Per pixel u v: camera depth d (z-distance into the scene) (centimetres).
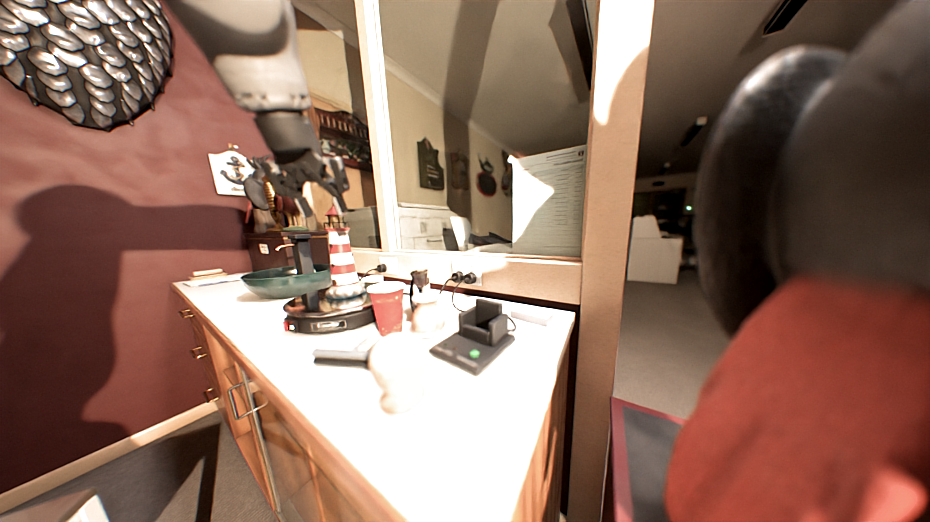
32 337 86.6
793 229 18.3
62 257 90.3
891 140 13.0
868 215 14.0
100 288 97.6
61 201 89.4
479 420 26.3
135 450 106.5
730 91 275.8
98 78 87.2
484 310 45.0
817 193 16.3
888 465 12.5
